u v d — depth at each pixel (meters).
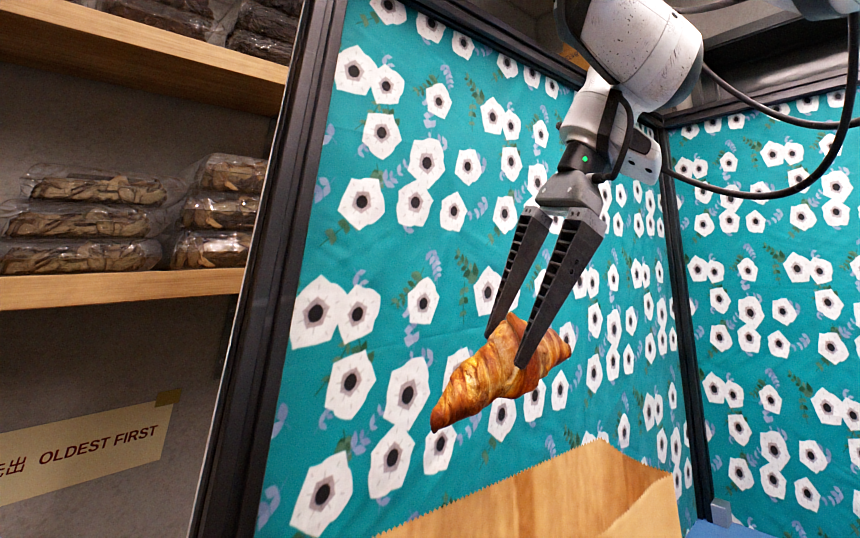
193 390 0.891
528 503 0.384
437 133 0.645
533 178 0.808
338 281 0.480
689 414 1.080
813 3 0.236
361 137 0.543
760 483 0.979
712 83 1.694
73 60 0.792
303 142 0.457
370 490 0.457
